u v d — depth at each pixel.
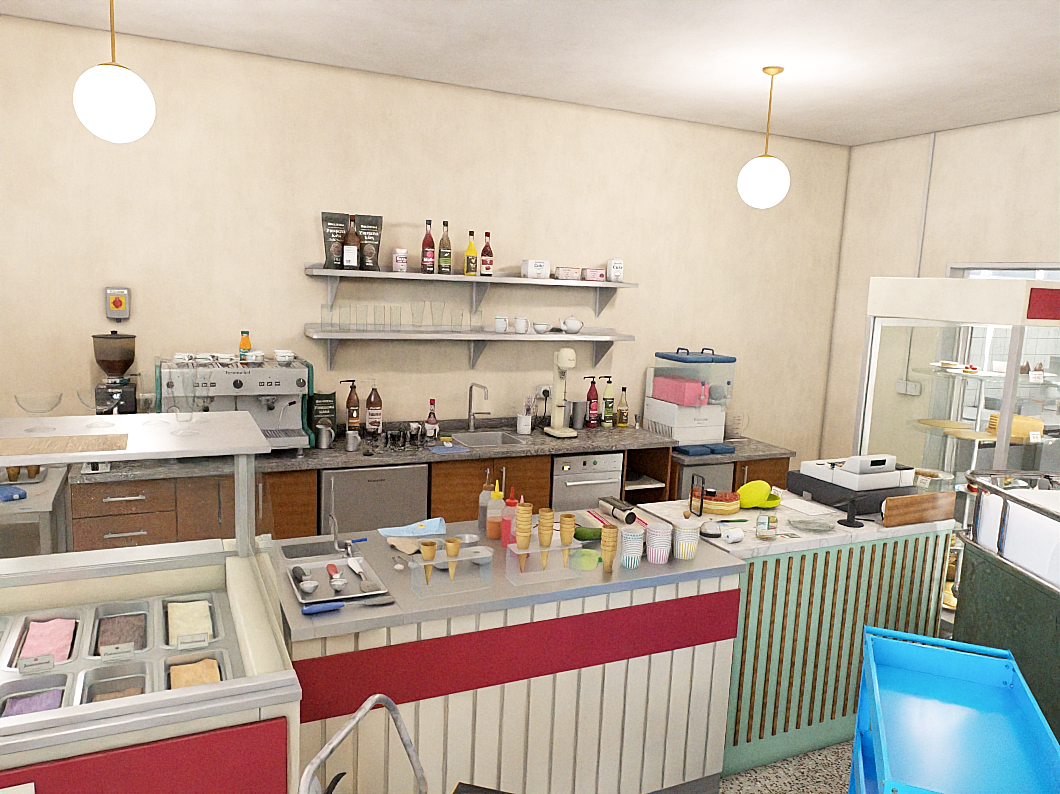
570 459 4.476
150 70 3.808
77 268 3.806
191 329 4.066
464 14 3.259
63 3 3.338
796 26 3.231
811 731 3.108
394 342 4.539
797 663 3.013
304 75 4.109
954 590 2.882
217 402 3.860
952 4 2.917
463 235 4.617
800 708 3.050
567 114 4.780
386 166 4.363
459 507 4.218
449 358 4.699
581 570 2.510
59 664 1.943
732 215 5.425
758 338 5.694
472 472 4.219
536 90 4.498
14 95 3.594
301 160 4.168
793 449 6.011
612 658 2.490
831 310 5.956
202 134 3.948
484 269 4.549
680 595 2.579
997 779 1.787
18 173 3.647
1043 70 3.693
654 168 5.100
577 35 3.471
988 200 4.847
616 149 4.960
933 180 5.185
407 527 2.840
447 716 2.282
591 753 2.523
